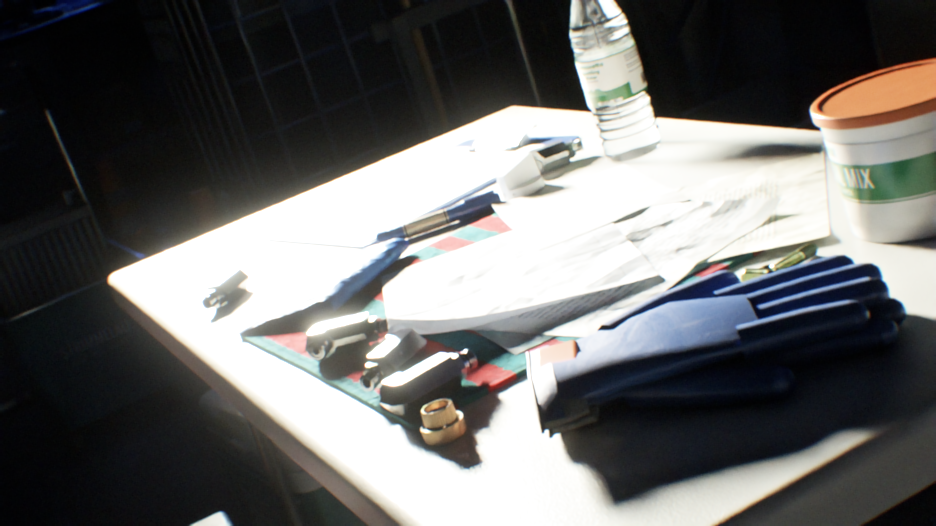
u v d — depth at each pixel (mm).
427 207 1563
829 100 1066
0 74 6737
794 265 1035
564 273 1179
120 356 3513
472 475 888
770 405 846
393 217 1570
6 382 4433
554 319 1091
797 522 749
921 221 1011
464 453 923
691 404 865
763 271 1009
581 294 1100
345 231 1580
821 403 828
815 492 753
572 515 796
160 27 4710
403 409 994
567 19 5005
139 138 7136
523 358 1038
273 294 1446
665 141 1520
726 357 861
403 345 1080
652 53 3043
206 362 1321
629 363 871
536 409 864
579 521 787
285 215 1784
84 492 3289
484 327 1125
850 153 1018
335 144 4352
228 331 1371
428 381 1000
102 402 3515
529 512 817
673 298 954
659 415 883
